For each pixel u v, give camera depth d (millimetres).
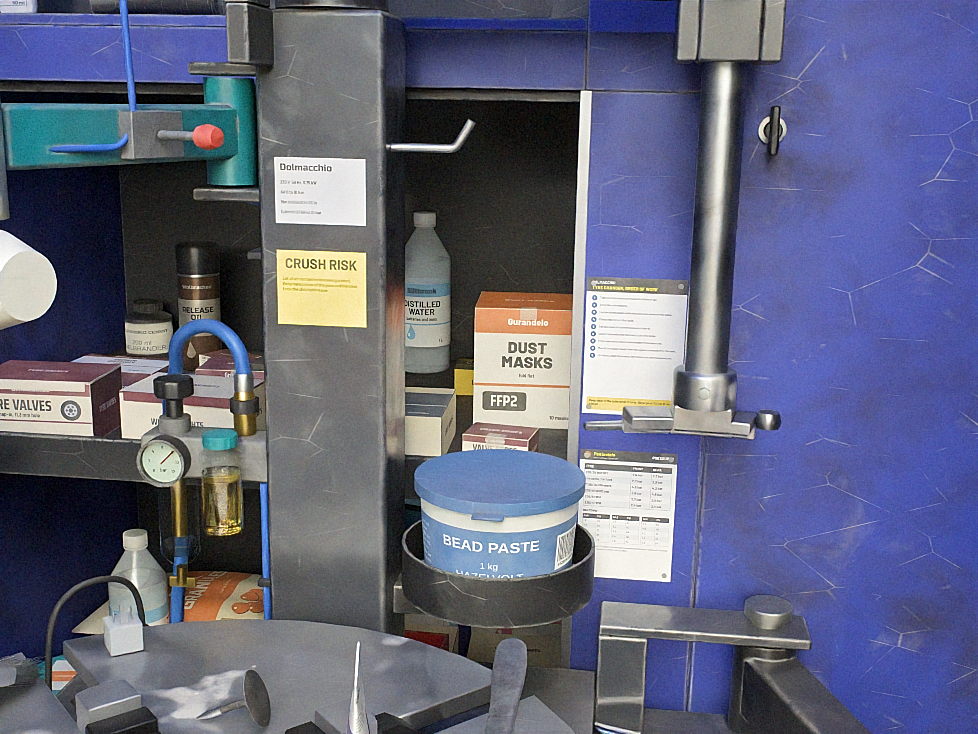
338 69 1022
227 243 1908
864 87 1116
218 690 939
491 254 1854
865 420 1190
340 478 1111
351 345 1079
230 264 1916
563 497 1088
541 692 1183
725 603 1257
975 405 1172
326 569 1135
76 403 1402
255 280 1917
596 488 1262
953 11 1090
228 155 1083
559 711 1147
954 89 1106
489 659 1690
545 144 1803
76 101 1752
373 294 1065
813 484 1213
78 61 1230
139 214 1917
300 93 1031
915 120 1117
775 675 1114
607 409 1240
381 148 1035
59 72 1235
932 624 1231
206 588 1869
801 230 1155
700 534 1243
